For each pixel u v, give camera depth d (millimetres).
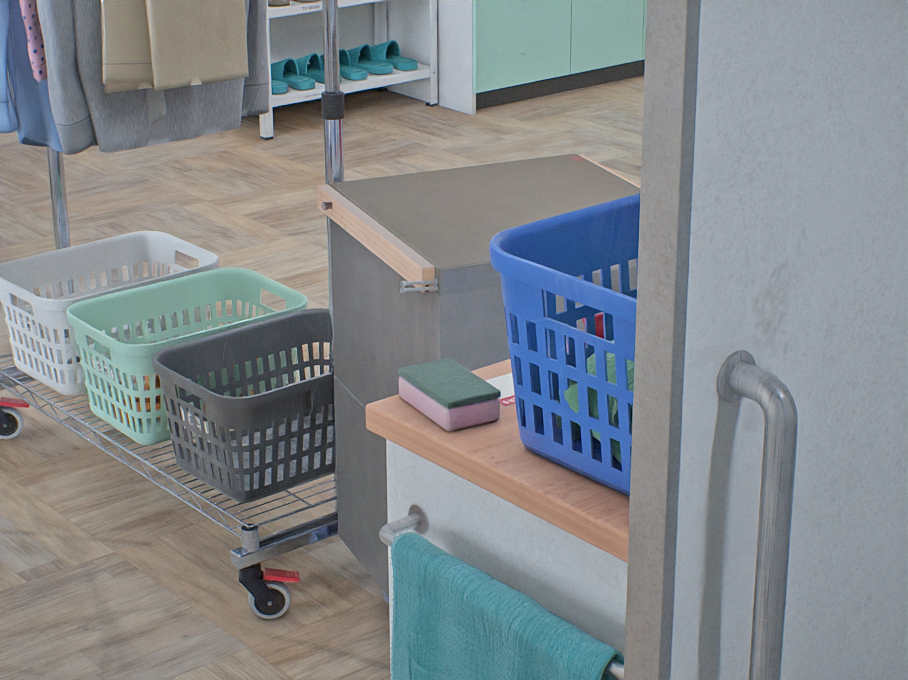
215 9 3379
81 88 3368
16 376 3953
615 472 1761
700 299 1195
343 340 3098
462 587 1819
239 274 3789
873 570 1415
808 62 1198
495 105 6690
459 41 6534
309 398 3251
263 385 3606
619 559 1729
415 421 1941
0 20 3412
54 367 3703
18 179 5837
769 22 1162
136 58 3332
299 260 5082
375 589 3350
